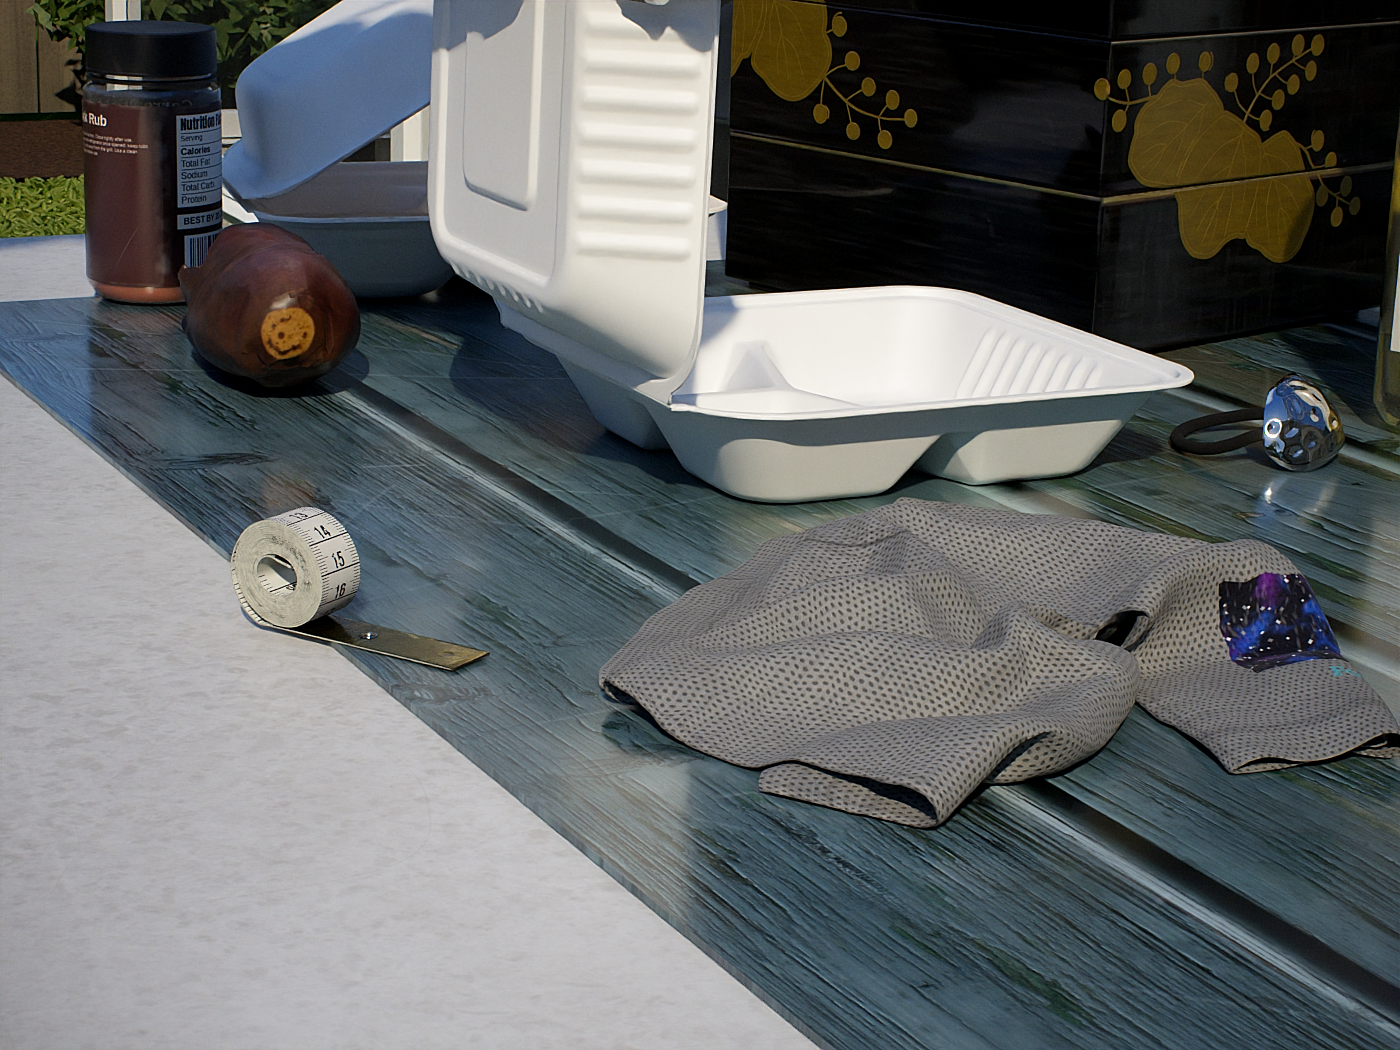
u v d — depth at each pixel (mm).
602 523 1030
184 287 1274
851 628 872
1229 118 1338
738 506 1058
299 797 769
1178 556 883
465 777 788
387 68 1356
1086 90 1284
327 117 1353
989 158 1332
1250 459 1154
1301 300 1407
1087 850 743
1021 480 1109
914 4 1351
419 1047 627
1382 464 1153
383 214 1460
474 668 868
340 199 1551
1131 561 937
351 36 1376
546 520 1031
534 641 896
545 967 669
